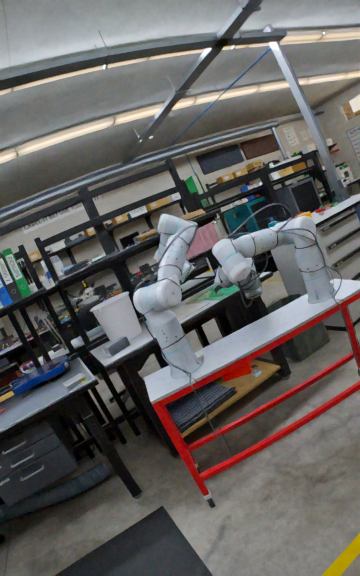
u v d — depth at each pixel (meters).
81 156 4.781
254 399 2.328
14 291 1.870
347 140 7.847
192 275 2.771
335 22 3.428
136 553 1.396
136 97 3.601
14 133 3.087
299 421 1.573
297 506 1.316
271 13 2.783
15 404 1.774
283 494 1.416
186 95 4.153
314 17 3.141
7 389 2.074
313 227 1.577
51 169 4.702
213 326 4.354
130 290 2.510
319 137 3.201
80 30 2.057
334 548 1.060
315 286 1.625
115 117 3.832
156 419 1.963
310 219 1.570
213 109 5.206
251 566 1.130
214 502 1.549
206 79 3.861
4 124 2.818
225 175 6.527
